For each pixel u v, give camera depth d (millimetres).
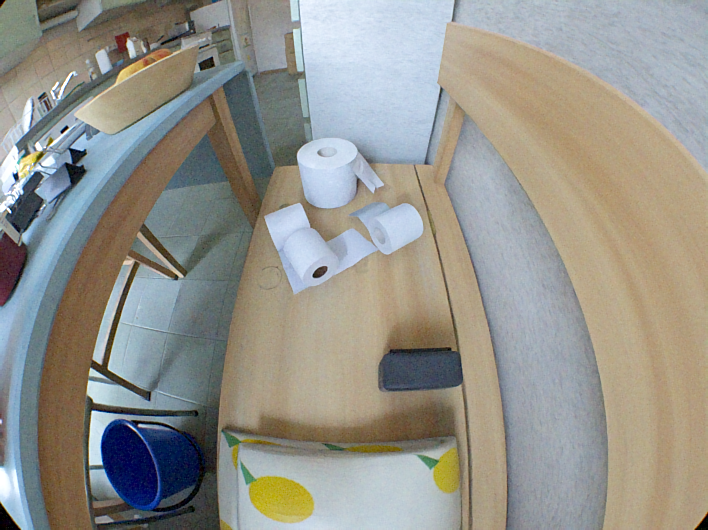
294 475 190
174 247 987
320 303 375
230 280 895
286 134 1550
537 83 149
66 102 417
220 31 1629
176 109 198
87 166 142
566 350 191
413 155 676
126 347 685
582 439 128
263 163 564
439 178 531
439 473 183
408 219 388
